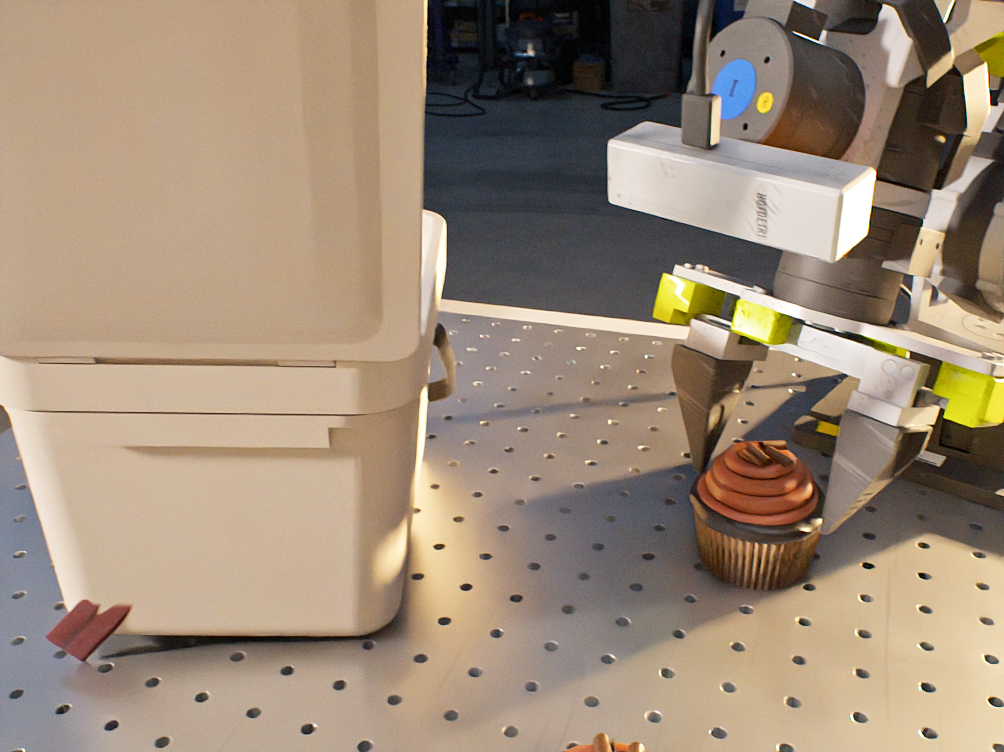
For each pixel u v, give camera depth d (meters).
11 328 0.326
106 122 0.271
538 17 6.683
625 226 3.990
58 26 0.251
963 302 0.489
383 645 0.412
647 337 0.703
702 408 0.458
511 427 0.586
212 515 0.378
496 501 0.512
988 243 0.458
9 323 0.324
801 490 0.427
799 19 0.353
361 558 0.390
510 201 4.398
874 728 0.361
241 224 0.297
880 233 0.398
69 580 0.392
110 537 0.381
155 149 0.278
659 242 3.782
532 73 6.739
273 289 0.316
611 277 3.434
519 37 6.640
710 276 0.463
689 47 8.953
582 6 8.795
